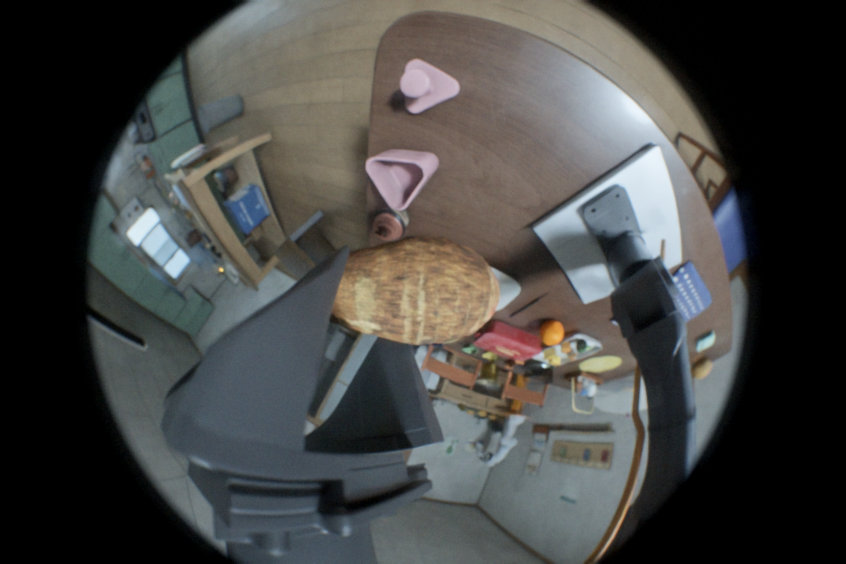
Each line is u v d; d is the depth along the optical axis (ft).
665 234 0.363
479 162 0.670
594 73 0.177
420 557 1.571
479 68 0.358
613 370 1.414
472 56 0.326
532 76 0.309
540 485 3.542
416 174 0.813
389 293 0.227
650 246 0.454
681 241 0.323
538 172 0.591
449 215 0.949
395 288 0.227
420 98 0.504
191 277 6.260
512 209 0.777
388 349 0.343
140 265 2.381
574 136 0.406
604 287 0.769
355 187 3.823
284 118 2.618
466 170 0.722
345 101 2.223
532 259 0.938
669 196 0.261
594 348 1.217
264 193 3.928
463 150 0.654
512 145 0.556
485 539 2.424
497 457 4.924
